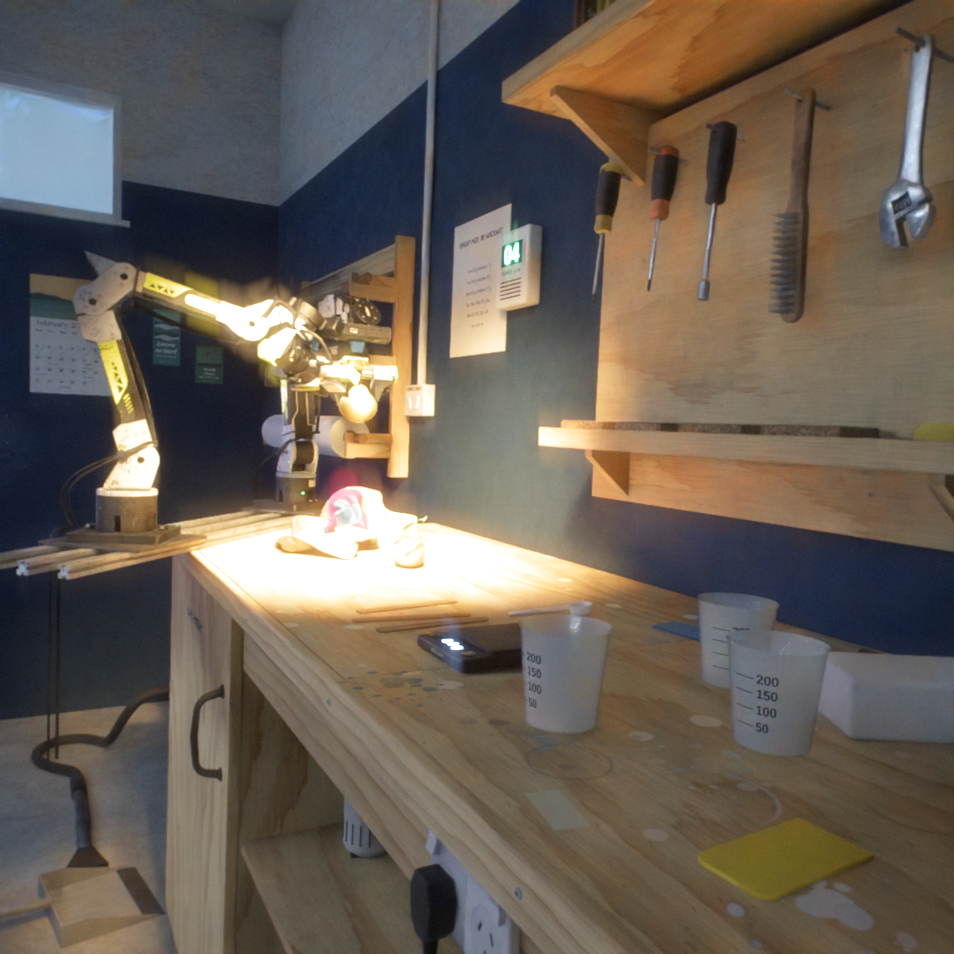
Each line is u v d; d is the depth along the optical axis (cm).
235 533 158.7
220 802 125.7
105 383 309.8
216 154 322.1
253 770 122.9
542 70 115.3
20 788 249.1
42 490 303.0
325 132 280.2
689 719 69.1
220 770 124.8
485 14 180.0
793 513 102.2
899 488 89.7
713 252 114.5
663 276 123.6
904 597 92.5
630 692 75.7
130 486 136.1
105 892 196.3
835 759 61.9
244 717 121.7
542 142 159.3
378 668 79.8
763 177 106.7
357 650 85.9
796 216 96.5
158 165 312.7
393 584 122.1
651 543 130.4
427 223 203.0
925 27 87.6
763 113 106.8
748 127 109.1
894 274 90.4
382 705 69.4
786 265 97.9
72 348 303.7
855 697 65.5
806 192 96.4
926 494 87.0
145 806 240.4
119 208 310.8
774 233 105.1
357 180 251.9
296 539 144.0
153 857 213.1
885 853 48.1
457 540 172.5
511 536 169.1
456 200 192.1
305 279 300.8
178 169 316.1
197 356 324.3
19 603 302.4
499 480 173.6
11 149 296.5
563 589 123.6
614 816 51.1
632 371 129.9
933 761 62.4
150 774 261.8
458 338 190.4
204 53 317.3
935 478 78.3
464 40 188.8
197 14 315.1
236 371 332.0
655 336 125.1
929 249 86.9
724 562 116.6
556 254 154.8
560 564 146.8
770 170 105.7
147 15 307.2
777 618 108.2
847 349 95.5
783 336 103.7
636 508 133.7
